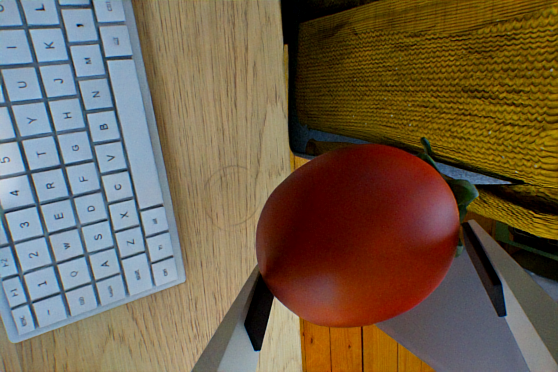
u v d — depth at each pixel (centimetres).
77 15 27.5
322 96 50.5
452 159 37.6
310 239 11.0
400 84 40.8
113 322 34.3
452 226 12.4
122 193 31.0
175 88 32.8
